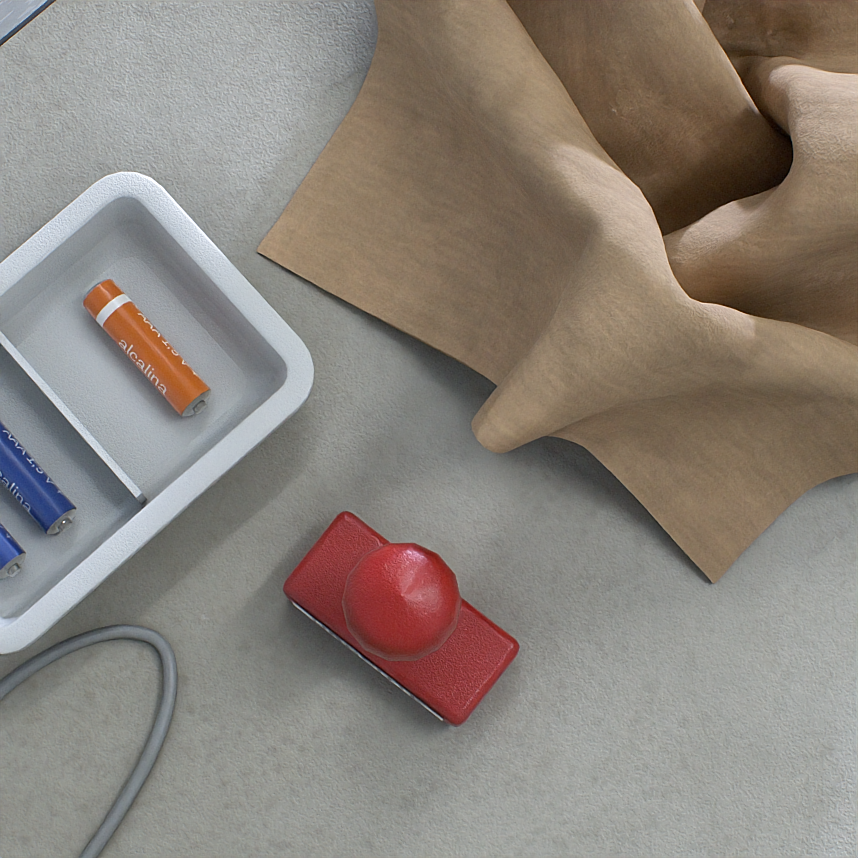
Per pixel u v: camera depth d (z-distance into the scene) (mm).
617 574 604
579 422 565
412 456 609
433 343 604
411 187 612
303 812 591
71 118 624
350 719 596
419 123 615
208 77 627
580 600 603
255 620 600
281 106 626
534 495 608
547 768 594
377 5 614
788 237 547
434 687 582
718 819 593
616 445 586
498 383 590
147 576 601
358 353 614
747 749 596
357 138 621
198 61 628
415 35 598
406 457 609
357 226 615
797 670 600
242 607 600
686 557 605
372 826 591
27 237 618
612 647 601
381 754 594
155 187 598
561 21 590
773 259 553
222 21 630
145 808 590
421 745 595
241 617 600
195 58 628
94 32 629
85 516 601
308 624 600
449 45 579
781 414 581
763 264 556
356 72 628
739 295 571
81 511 601
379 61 623
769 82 585
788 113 561
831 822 593
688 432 586
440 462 609
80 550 598
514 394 542
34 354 609
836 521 608
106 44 628
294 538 604
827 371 557
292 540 604
